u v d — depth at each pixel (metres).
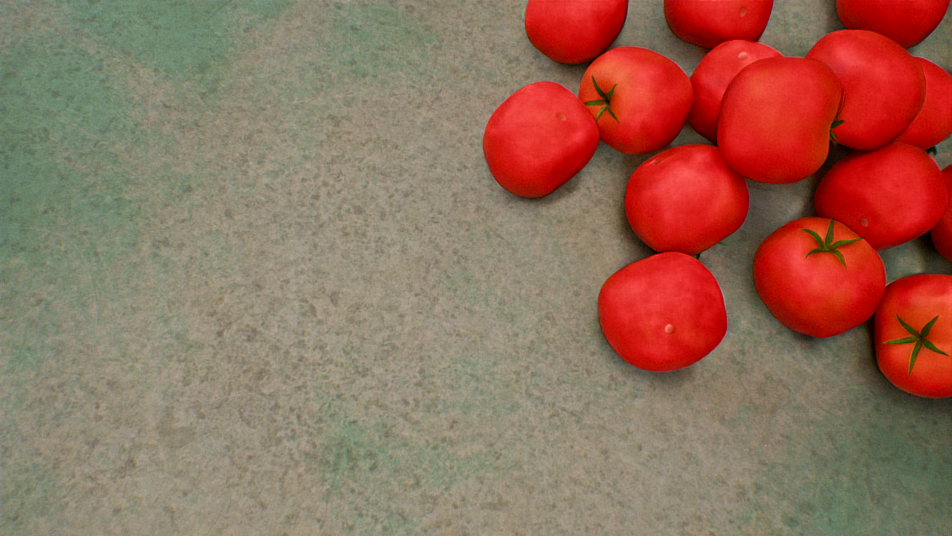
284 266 0.490
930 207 0.469
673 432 0.467
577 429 0.464
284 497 0.439
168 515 0.432
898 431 0.477
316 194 0.510
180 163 0.512
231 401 0.457
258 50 0.548
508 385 0.471
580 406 0.469
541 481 0.452
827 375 0.487
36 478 0.435
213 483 0.440
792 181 0.453
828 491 0.461
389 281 0.491
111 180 0.504
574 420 0.466
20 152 0.507
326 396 0.462
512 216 0.514
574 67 0.561
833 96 0.431
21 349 0.461
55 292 0.475
